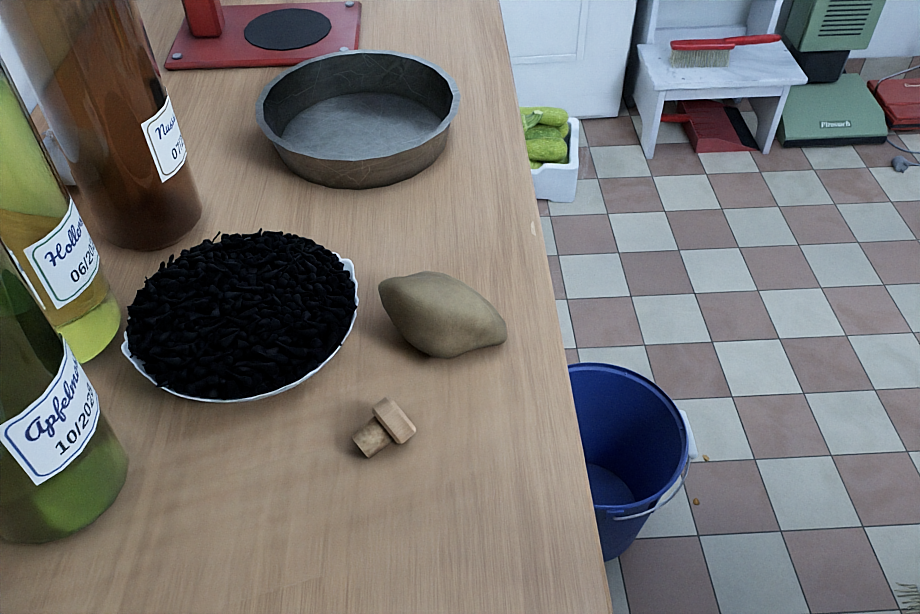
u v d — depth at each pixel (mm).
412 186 593
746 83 1969
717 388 1601
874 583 1312
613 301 1777
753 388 1600
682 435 1224
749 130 2246
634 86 2246
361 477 417
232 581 378
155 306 451
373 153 563
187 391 418
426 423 441
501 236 552
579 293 1796
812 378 1616
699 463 1478
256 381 421
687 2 2213
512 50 2105
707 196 2038
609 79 2196
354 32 749
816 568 1331
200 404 452
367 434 417
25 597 374
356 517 401
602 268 1853
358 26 761
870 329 1709
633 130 2254
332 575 380
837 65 2209
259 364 423
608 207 2012
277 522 400
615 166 2134
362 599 371
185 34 750
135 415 447
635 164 2139
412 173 597
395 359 474
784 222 1962
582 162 2149
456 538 392
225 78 708
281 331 438
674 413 1253
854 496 1426
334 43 734
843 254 1878
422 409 448
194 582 378
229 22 766
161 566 384
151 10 804
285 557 386
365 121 652
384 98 677
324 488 413
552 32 2077
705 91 2008
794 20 2166
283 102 643
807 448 1498
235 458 427
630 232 1943
